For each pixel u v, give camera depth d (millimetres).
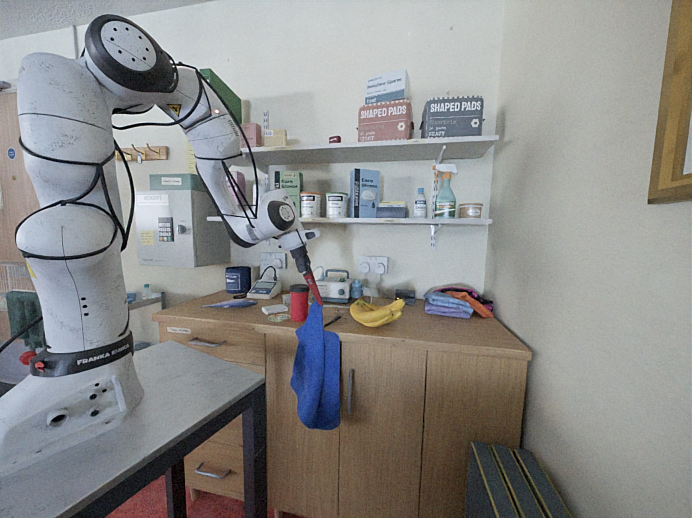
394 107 990
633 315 427
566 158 617
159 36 1374
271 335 871
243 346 898
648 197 386
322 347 802
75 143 407
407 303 1118
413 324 886
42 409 392
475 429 766
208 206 1242
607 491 465
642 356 409
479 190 1136
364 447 844
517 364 724
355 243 1272
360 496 865
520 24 896
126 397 476
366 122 1028
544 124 719
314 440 879
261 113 1302
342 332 805
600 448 484
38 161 392
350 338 798
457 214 1164
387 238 1238
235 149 595
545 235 693
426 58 1126
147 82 435
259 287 1207
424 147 991
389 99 1010
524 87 847
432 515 820
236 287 1251
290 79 1255
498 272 1004
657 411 383
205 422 477
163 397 525
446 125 964
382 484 844
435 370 772
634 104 441
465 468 784
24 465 368
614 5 492
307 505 911
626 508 426
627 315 438
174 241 1177
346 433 852
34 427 387
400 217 1040
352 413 840
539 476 588
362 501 865
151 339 1591
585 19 570
